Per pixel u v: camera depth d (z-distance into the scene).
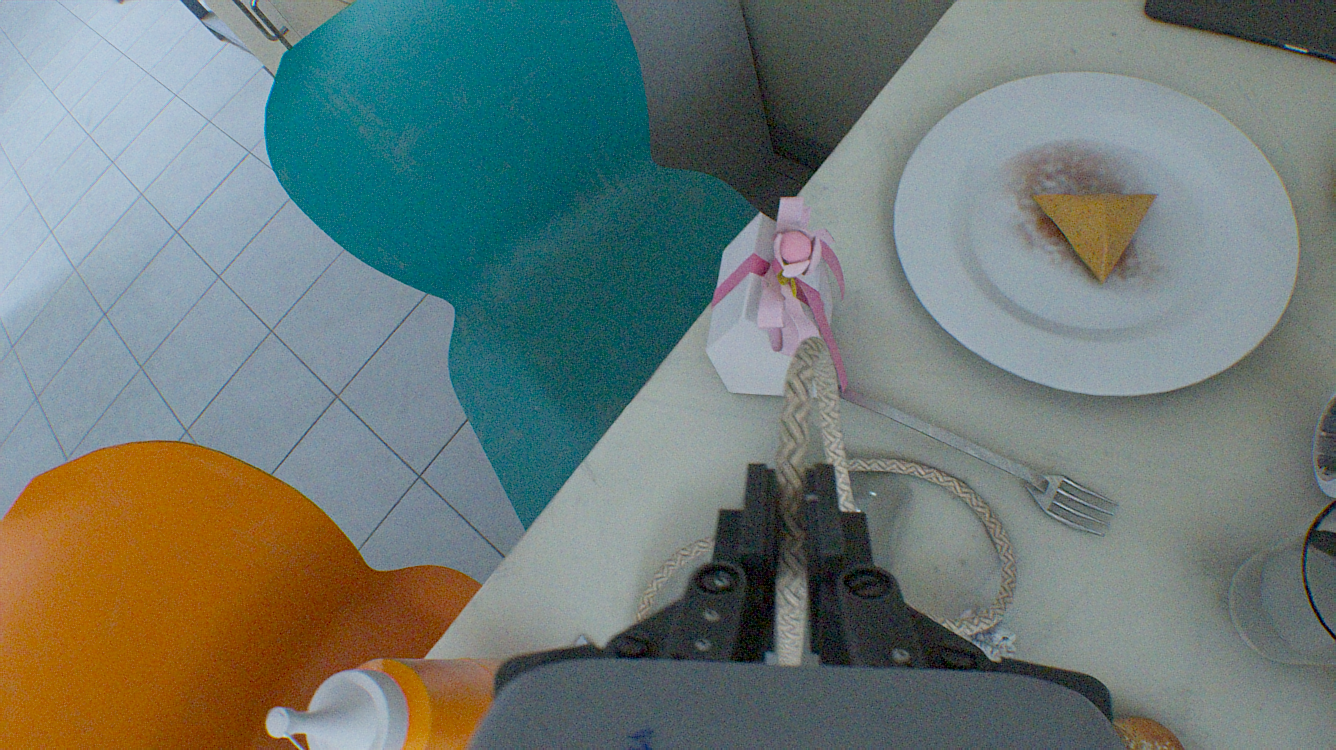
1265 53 0.462
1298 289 0.394
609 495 0.454
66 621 0.562
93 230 2.039
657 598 0.420
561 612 0.431
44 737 0.564
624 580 0.429
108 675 0.604
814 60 1.161
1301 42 0.448
